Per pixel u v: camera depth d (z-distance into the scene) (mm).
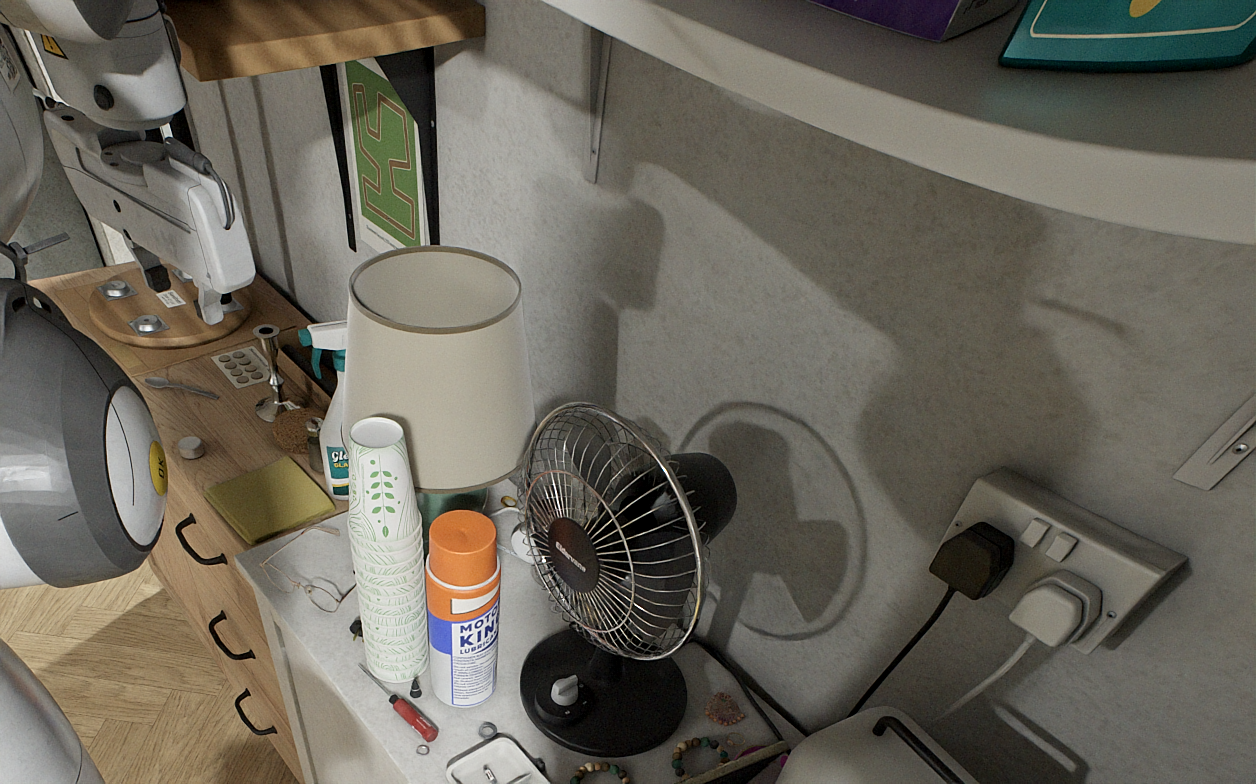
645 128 877
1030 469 712
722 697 1072
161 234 728
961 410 736
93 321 1642
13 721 376
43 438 336
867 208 730
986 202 663
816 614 970
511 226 1109
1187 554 657
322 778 1541
